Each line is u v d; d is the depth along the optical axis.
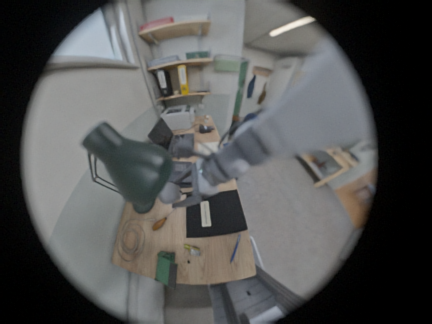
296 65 0.864
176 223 0.341
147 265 0.199
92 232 0.162
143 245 0.255
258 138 0.089
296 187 0.970
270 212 0.833
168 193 0.183
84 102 0.173
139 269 0.180
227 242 0.271
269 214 0.819
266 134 0.063
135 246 0.243
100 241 0.177
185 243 0.279
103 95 0.257
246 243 0.255
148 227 0.320
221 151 0.121
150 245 0.263
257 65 1.526
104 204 0.264
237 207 0.357
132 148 0.105
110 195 0.310
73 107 0.134
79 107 0.158
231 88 0.993
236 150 0.119
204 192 0.140
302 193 0.877
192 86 0.975
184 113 0.791
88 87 0.170
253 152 0.100
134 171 0.099
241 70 1.766
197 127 0.951
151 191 0.111
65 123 0.117
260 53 1.250
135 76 0.459
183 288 0.374
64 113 0.107
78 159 0.176
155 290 0.234
